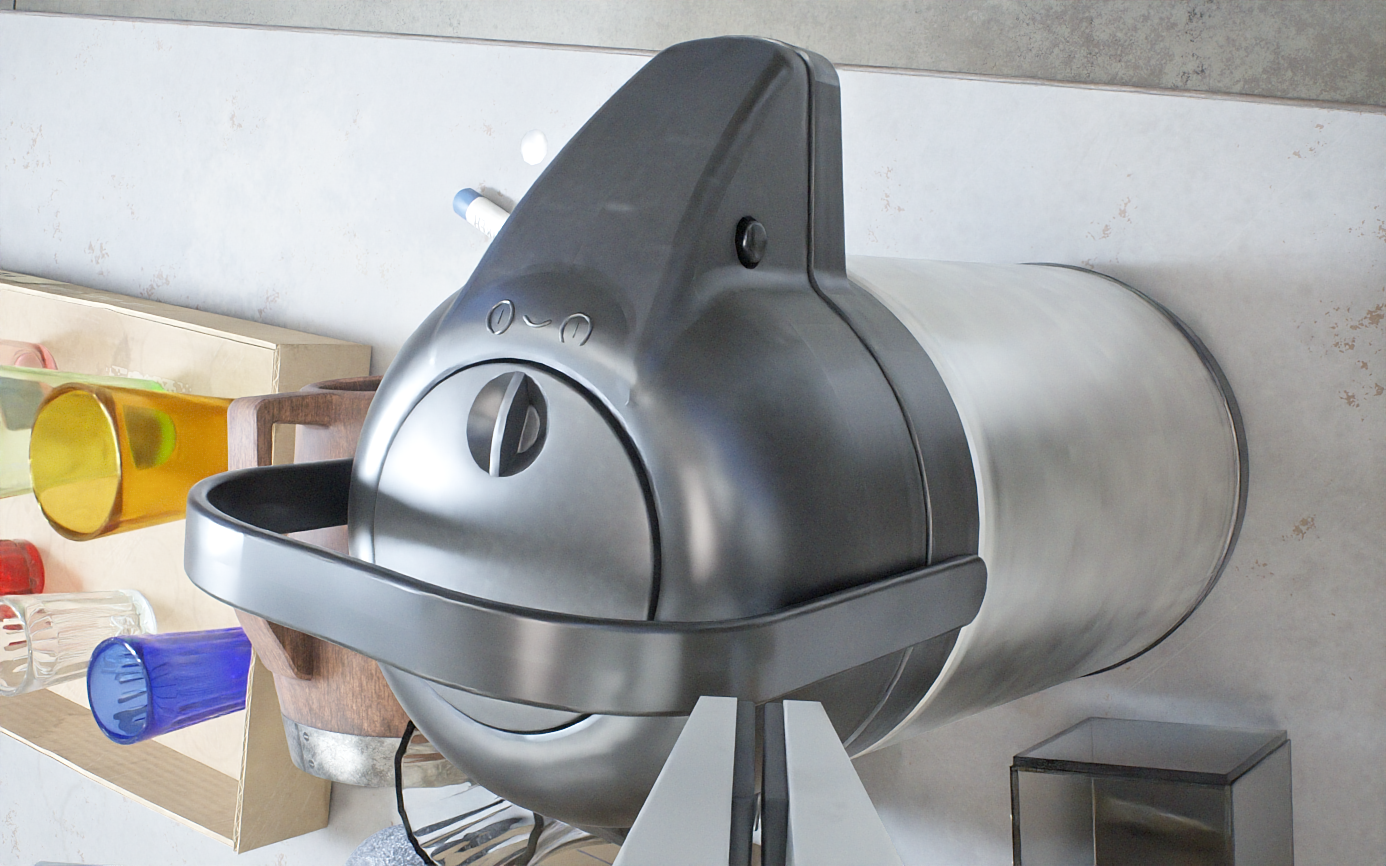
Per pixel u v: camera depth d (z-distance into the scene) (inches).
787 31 59.58
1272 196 21.68
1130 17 51.81
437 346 14.15
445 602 11.35
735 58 14.69
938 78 24.55
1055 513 16.47
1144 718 23.17
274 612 12.49
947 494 14.52
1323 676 21.63
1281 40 49.02
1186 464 19.76
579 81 28.75
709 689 11.39
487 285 14.10
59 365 38.61
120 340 37.09
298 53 33.14
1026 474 15.94
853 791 5.29
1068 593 17.22
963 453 14.95
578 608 13.05
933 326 15.84
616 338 13.07
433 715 14.43
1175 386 20.15
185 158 35.54
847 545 13.07
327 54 32.62
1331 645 21.54
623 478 12.84
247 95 34.17
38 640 39.85
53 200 38.67
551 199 14.27
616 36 64.34
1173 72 51.09
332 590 12.08
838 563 13.00
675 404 12.76
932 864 25.38
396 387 14.52
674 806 5.05
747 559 12.60
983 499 15.13
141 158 36.50
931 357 15.34
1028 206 23.80
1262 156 21.73
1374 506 21.12
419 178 31.26
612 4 64.37
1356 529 21.27
